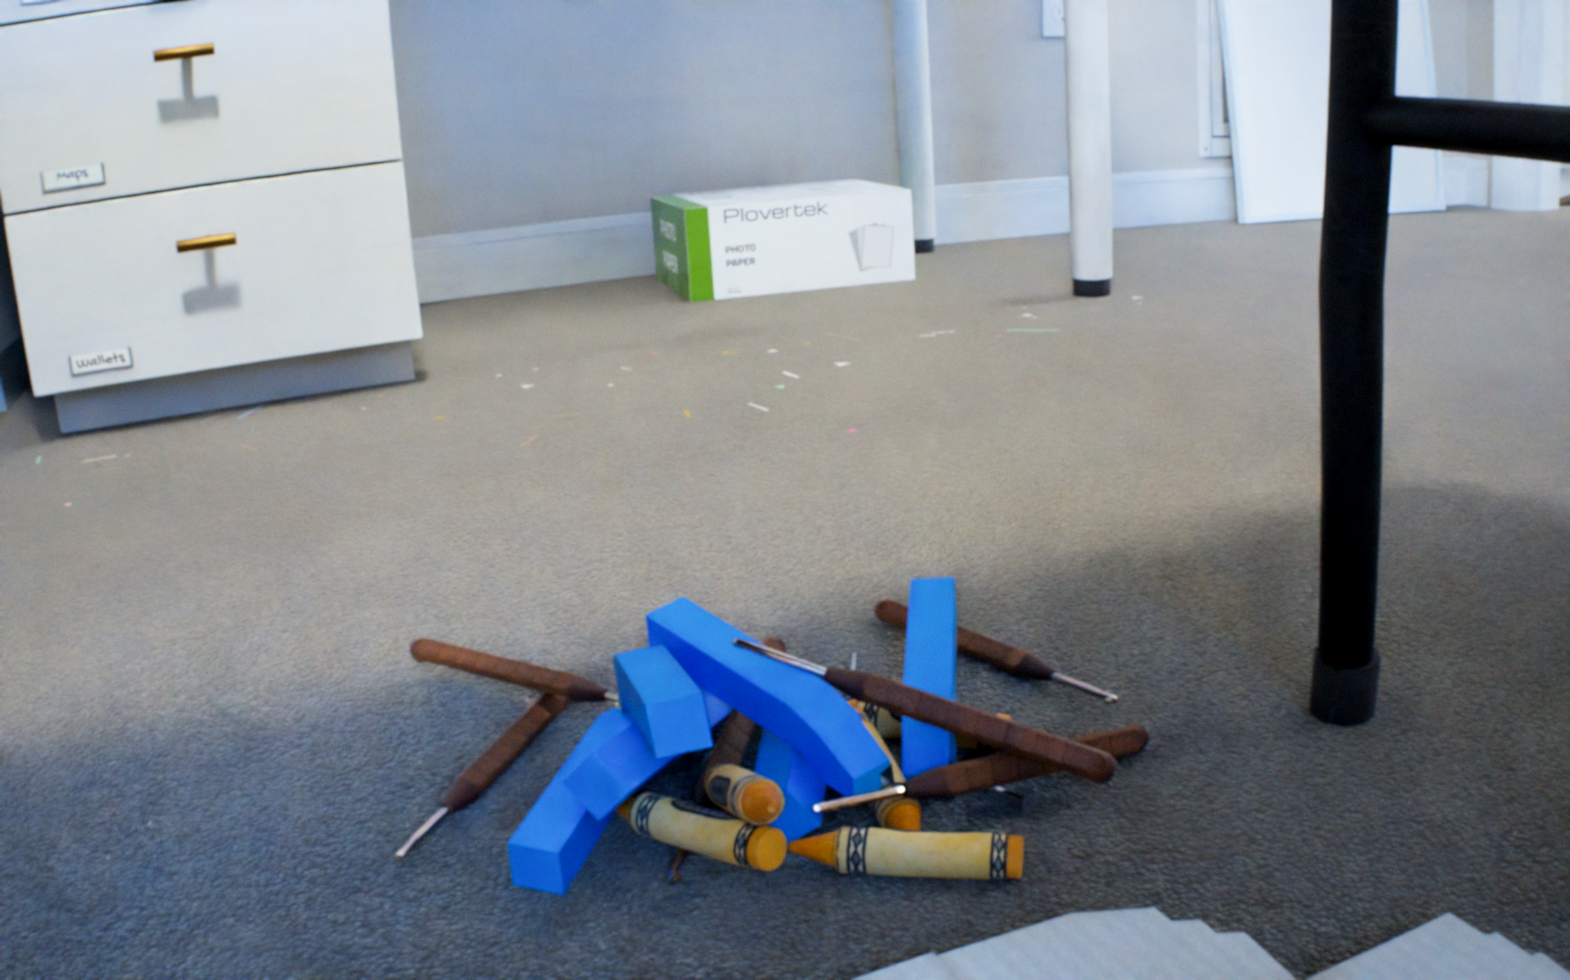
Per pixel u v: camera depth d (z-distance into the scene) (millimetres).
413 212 1829
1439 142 407
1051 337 1371
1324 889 444
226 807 541
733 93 1942
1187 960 402
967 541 809
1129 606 699
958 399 1142
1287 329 1360
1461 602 669
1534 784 492
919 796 497
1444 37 2376
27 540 914
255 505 965
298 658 691
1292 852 469
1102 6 1484
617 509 907
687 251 1681
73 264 1156
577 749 529
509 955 441
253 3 1152
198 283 1204
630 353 1411
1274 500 846
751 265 1709
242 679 668
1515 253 1841
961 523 840
